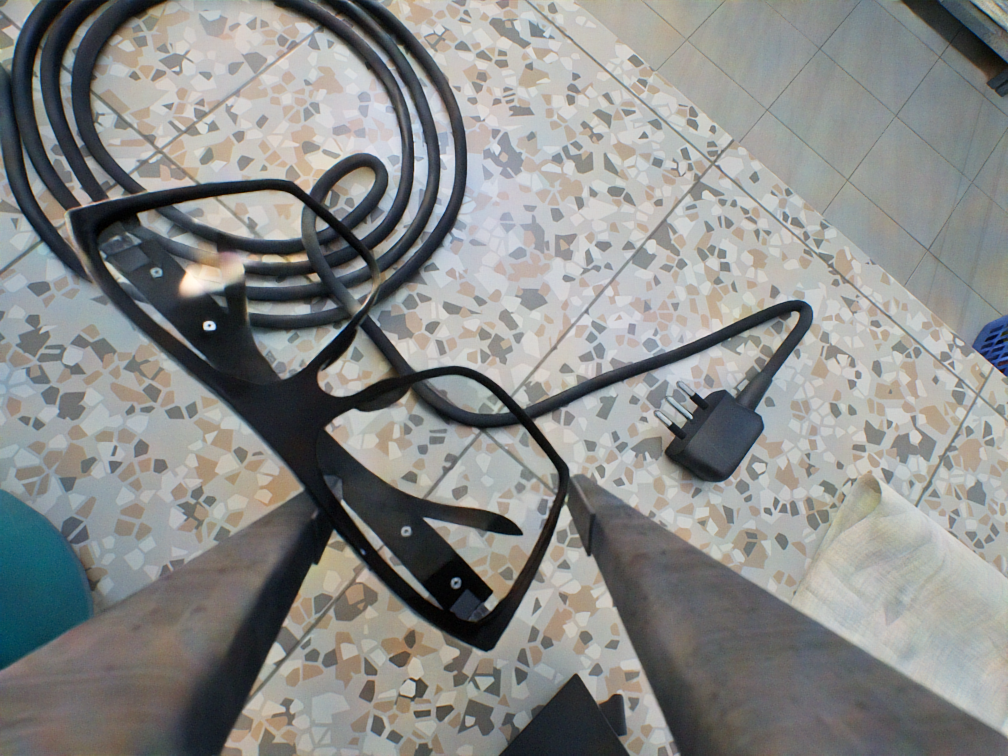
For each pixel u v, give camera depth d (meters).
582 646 0.201
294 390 0.106
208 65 0.220
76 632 0.066
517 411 0.136
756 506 0.224
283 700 0.181
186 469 0.190
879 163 1.427
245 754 0.176
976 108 1.528
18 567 0.145
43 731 0.052
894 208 1.406
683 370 0.231
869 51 1.499
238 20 0.226
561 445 0.215
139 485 0.186
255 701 0.180
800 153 1.387
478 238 0.226
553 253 0.231
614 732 0.154
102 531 0.182
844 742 0.054
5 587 0.138
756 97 1.398
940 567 0.214
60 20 0.207
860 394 0.244
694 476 0.222
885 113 1.464
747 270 0.246
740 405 0.214
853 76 1.470
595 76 0.252
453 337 0.216
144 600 0.073
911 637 0.220
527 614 0.200
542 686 0.196
